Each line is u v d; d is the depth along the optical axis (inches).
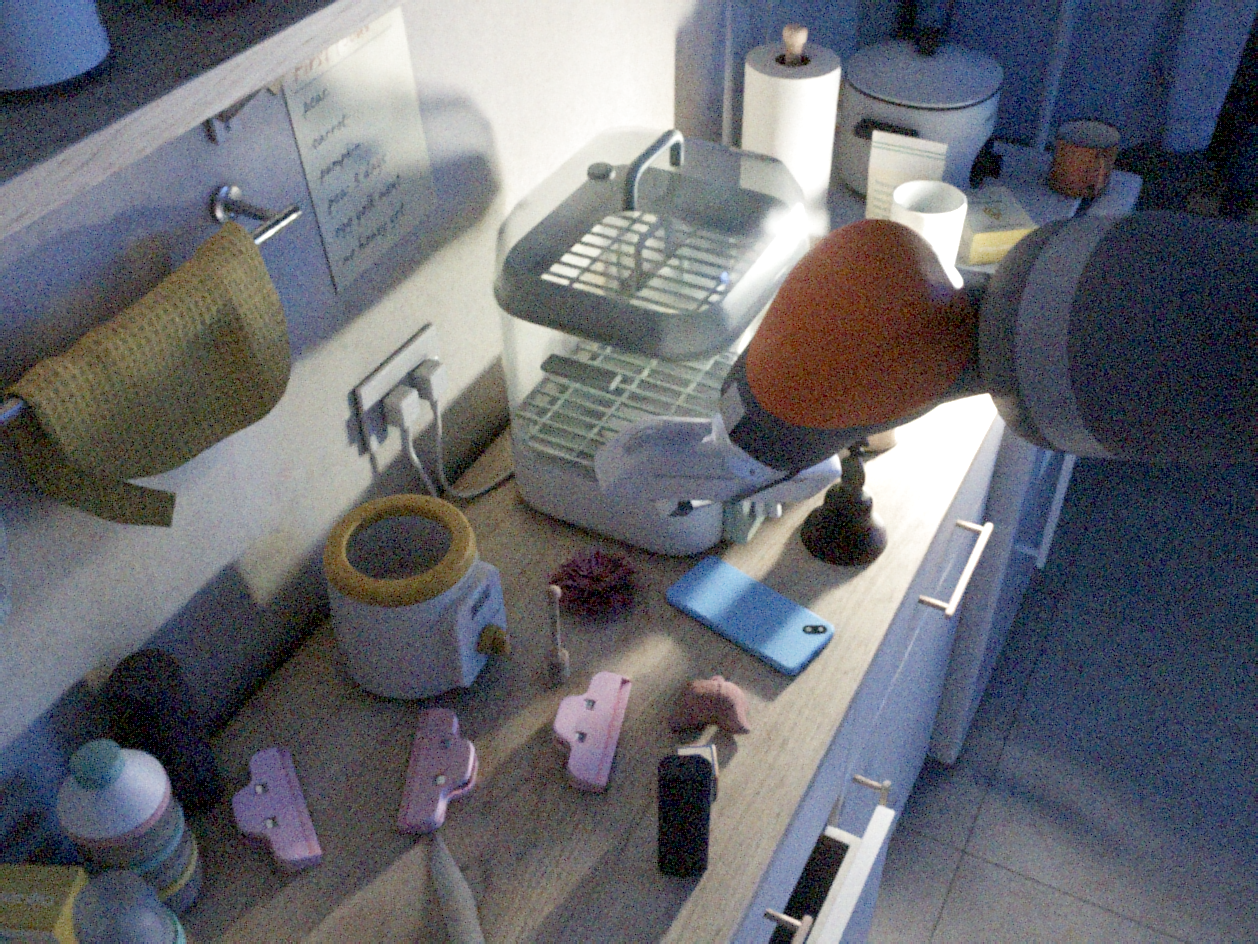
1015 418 27.96
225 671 42.60
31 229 30.31
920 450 52.93
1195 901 74.29
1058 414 26.84
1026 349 26.74
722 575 47.10
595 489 47.20
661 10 56.45
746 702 42.39
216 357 33.35
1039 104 83.93
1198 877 75.45
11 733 34.75
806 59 59.52
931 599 52.04
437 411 47.82
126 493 33.34
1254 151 95.07
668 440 36.87
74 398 29.78
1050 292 26.33
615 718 42.24
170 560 38.41
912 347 31.07
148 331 31.06
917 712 65.59
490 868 38.47
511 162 49.00
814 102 58.39
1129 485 101.46
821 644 44.67
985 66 65.64
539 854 38.82
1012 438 62.21
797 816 40.66
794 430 34.59
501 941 36.70
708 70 63.07
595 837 39.25
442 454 51.15
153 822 34.56
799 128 59.08
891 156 62.08
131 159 22.28
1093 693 85.82
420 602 40.02
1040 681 86.62
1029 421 27.71
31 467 30.85
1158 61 83.49
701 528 47.05
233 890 37.98
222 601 41.29
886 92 63.89
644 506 46.50
